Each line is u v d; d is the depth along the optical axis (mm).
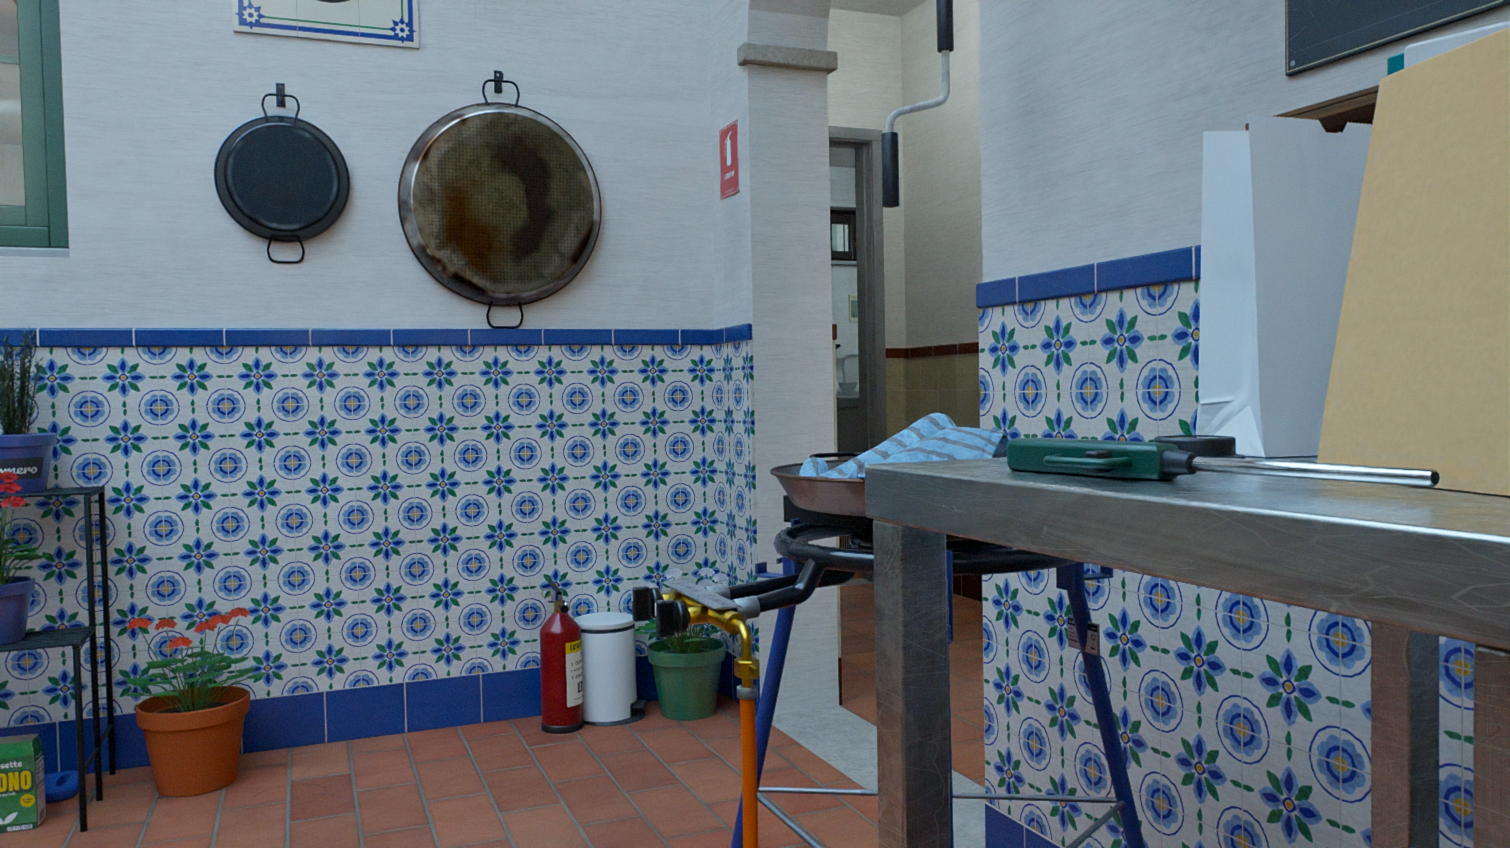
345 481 2894
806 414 3080
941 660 796
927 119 4898
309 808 2430
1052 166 1801
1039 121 1828
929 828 796
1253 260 833
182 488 2752
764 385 3031
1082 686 1756
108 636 2666
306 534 2862
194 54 2749
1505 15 1122
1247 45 1426
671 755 2736
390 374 2930
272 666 2839
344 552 2898
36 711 2645
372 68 2906
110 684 2670
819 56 3037
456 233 2929
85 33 2660
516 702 3073
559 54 3089
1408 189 600
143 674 2729
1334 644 1321
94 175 2674
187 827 2336
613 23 3145
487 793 2500
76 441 2664
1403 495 522
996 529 663
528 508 3076
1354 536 437
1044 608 1841
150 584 2730
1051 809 1840
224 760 2557
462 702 3018
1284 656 1390
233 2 2771
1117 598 1674
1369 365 605
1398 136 615
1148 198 1600
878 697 816
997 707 1976
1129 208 1637
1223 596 1479
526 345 3061
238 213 2754
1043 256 1830
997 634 1969
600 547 3155
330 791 2533
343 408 2889
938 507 723
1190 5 1514
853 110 5006
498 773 2631
